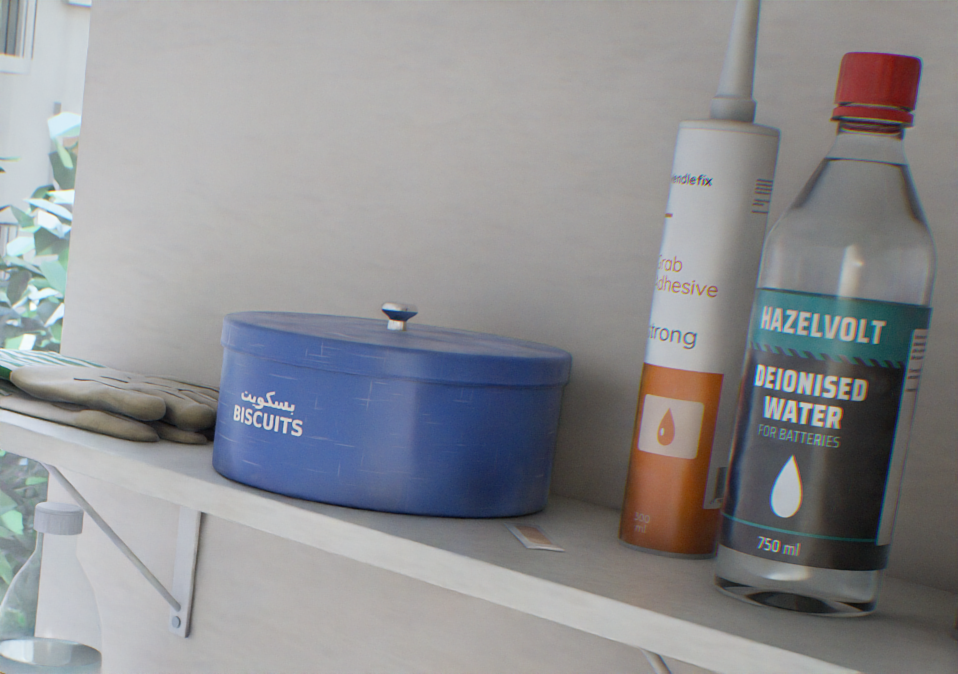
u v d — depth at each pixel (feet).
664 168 3.511
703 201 3.060
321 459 3.308
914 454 3.164
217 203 4.455
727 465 3.171
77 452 3.730
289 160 4.264
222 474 3.503
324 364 3.276
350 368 3.257
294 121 4.246
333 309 4.181
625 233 3.584
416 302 3.994
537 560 3.012
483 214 3.845
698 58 3.445
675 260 3.102
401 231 4.017
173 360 4.602
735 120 3.068
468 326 3.888
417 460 3.277
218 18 4.422
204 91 4.471
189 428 3.903
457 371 3.249
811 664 2.528
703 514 3.151
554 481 3.739
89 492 4.880
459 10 3.868
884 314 2.705
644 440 3.167
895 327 2.713
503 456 3.331
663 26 3.499
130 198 4.698
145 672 4.740
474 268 3.869
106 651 4.857
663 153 3.511
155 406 3.860
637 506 3.182
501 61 3.791
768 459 2.790
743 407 2.843
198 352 4.531
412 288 4.001
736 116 3.067
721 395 3.114
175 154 4.561
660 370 3.134
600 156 3.619
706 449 3.126
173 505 4.628
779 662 2.565
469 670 3.929
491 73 3.812
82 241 4.853
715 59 3.418
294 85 4.241
